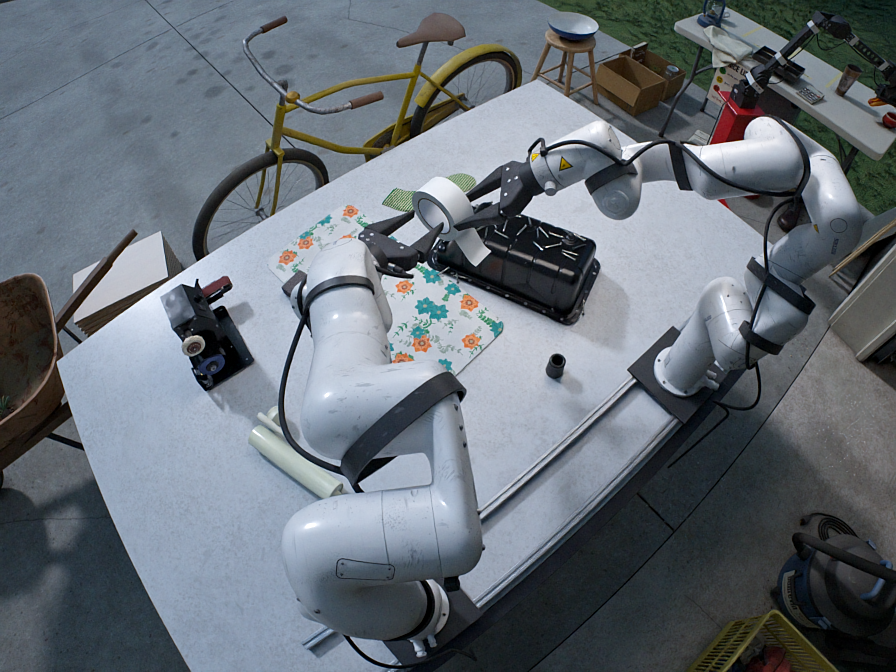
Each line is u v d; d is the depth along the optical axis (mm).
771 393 1997
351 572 398
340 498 435
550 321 1247
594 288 1297
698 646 1487
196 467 1056
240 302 1286
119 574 1612
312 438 445
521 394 1149
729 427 1926
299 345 1218
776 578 1589
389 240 852
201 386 1128
